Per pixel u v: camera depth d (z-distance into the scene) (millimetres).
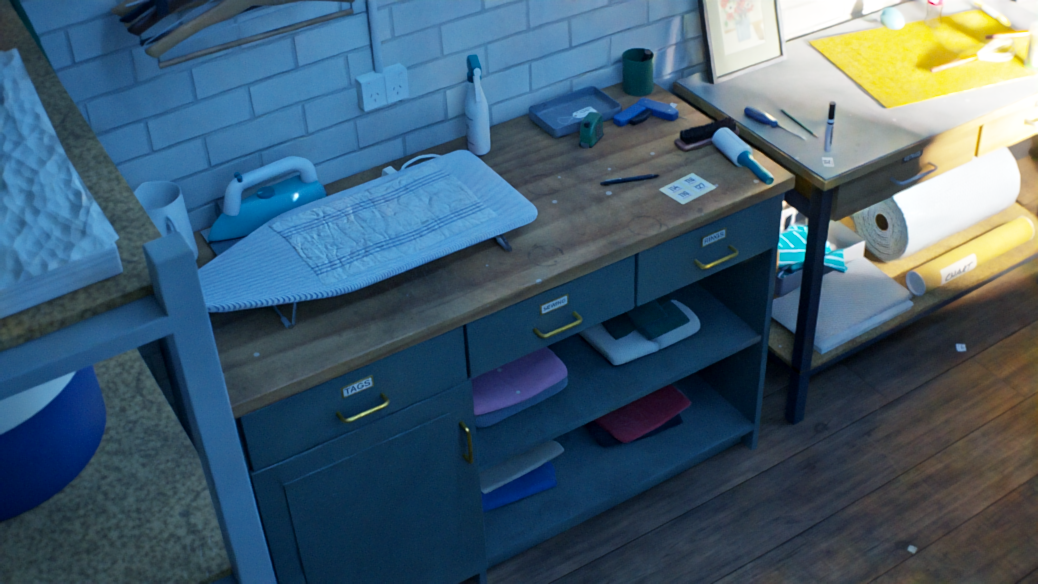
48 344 951
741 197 2895
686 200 2893
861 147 3139
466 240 2629
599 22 3225
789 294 3671
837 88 3377
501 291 2658
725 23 3380
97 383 1355
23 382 930
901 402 3636
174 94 2699
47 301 977
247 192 2930
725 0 3359
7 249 985
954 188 3751
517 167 3030
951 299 3719
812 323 3370
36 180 1063
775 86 3394
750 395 3418
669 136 3114
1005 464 3417
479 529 3017
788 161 3126
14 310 964
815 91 3367
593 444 3423
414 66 2998
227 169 2869
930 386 3682
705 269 2964
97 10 2505
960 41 3571
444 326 2604
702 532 3291
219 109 2779
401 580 2957
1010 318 3908
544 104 3213
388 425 2674
